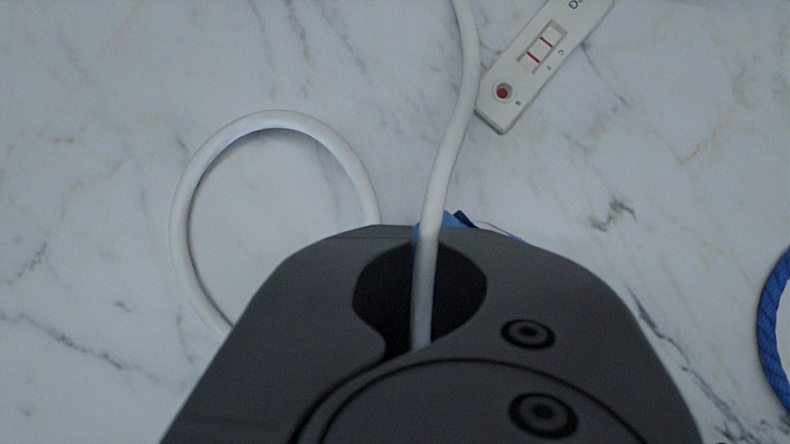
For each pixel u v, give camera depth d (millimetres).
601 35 216
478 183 209
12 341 199
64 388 198
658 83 215
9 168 204
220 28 211
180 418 63
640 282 208
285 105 209
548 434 62
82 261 202
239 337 79
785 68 217
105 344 200
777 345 208
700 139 213
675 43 216
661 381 72
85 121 206
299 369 72
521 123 212
